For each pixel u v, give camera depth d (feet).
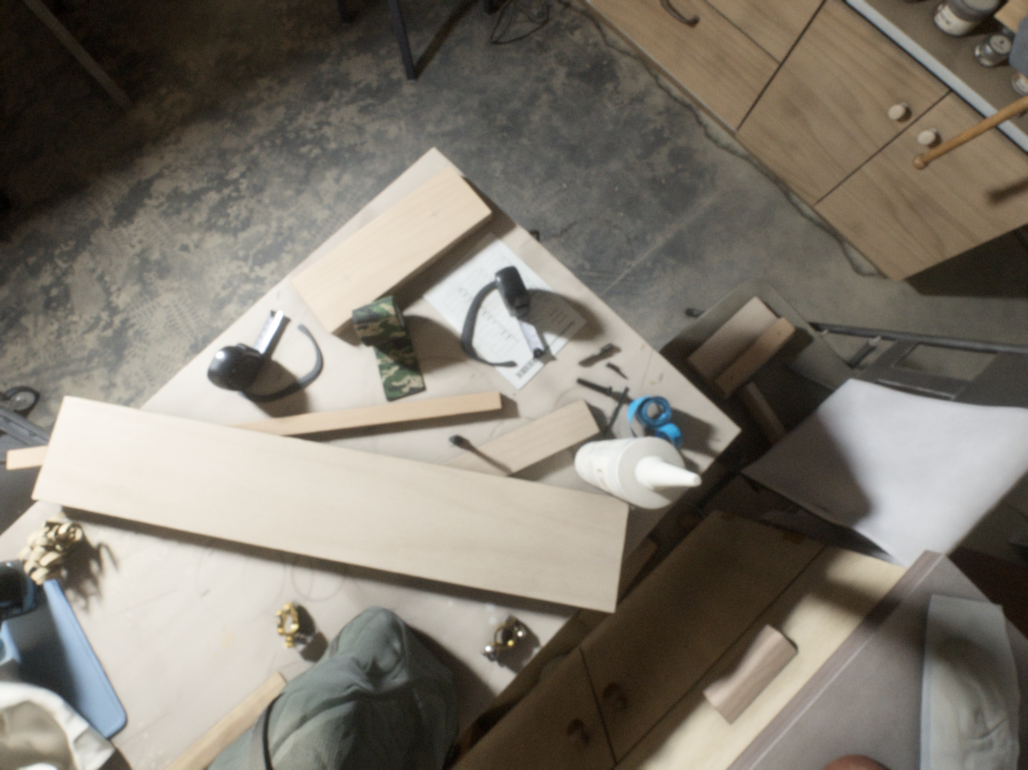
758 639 1.745
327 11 5.270
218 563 1.598
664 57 4.550
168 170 4.926
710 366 2.962
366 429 1.676
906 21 2.992
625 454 0.958
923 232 3.743
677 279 4.668
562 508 1.548
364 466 1.576
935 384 2.283
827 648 1.587
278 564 1.597
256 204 4.846
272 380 1.710
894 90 3.200
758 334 2.997
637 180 4.863
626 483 0.947
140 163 4.944
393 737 1.003
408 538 1.534
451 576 1.512
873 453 2.190
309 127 5.002
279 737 0.837
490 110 5.021
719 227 4.764
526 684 4.027
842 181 4.423
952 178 3.297
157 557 1.602
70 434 1.601
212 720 1.510
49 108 5.080
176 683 1.531
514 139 4.957
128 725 1.508
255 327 1.746
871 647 1.386
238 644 1.552
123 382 4.521
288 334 1.740
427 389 1.700
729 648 1.976
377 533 1.537
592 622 4.055
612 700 2.162
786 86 3.796
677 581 2.798
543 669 4.018
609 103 5.028
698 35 4.093
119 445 1.593
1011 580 2.655
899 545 1.762
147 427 1.604
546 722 2.580
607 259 4.710
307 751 0.822
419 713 1.117
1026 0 2.062
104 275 4.720
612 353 1.719
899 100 3.219
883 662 1.378
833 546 1.997
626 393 1.693
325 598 1.576
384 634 1.324
